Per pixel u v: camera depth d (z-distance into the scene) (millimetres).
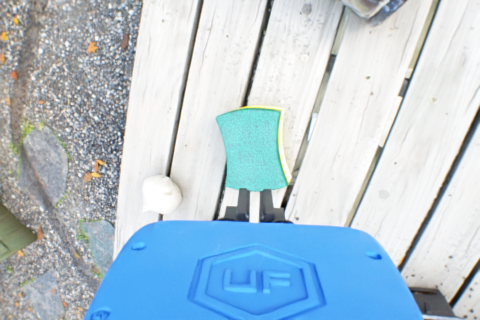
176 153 424
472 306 353
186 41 374
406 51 302
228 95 377
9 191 1874
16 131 1685
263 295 93
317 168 368
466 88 293
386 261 111
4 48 1543
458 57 288
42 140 1623
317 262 109
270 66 352
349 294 93
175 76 392
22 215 1888
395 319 84
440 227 341
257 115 344
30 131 1639
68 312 2047
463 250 339
